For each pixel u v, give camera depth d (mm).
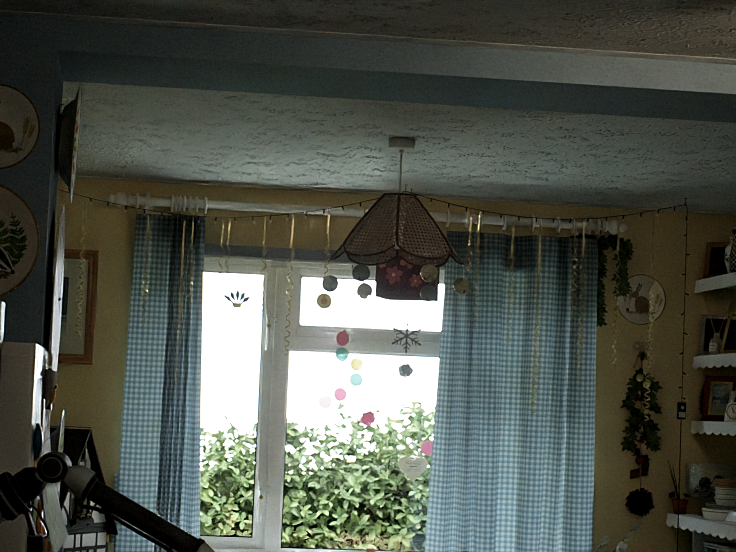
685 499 7531
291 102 5337
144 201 7233
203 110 5546
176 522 7183
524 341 7422
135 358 7193
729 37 4204
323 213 7080
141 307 7198
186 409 7245
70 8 4188
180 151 6457
